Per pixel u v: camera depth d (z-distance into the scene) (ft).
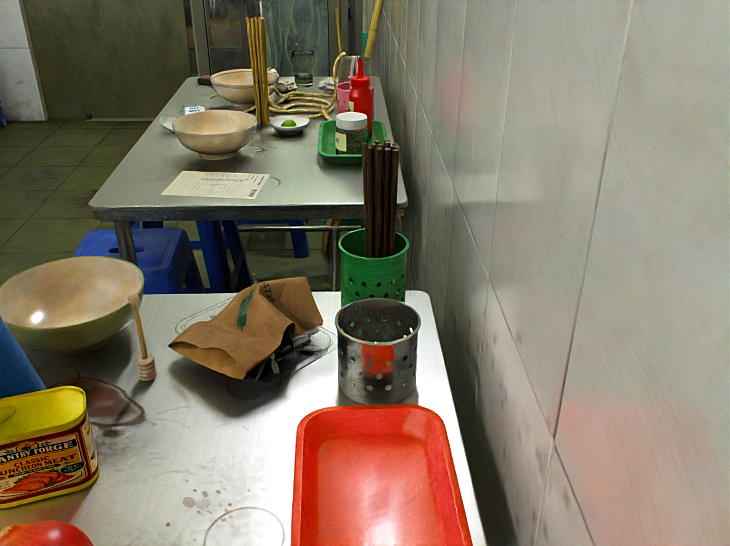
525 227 1.898
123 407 2.479
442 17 3.352
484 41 2.402
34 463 2.030
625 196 1.229
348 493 2.121
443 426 2.278
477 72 2.530
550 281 1.678
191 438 2.344
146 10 12.166
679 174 1.033
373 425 2.354
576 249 1.490
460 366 2.983
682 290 1.028
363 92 4.967
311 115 5.612
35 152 11.351
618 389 1.272
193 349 2.696
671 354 1.065
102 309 2.957
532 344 1.844
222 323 2.806
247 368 2.475
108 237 5.327
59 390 2.149
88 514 2.057
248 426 2.398
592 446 1.409
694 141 0.988
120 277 3.000
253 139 5.150
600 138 1.345
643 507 1.172
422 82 4.196
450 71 3.135
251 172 4.549
